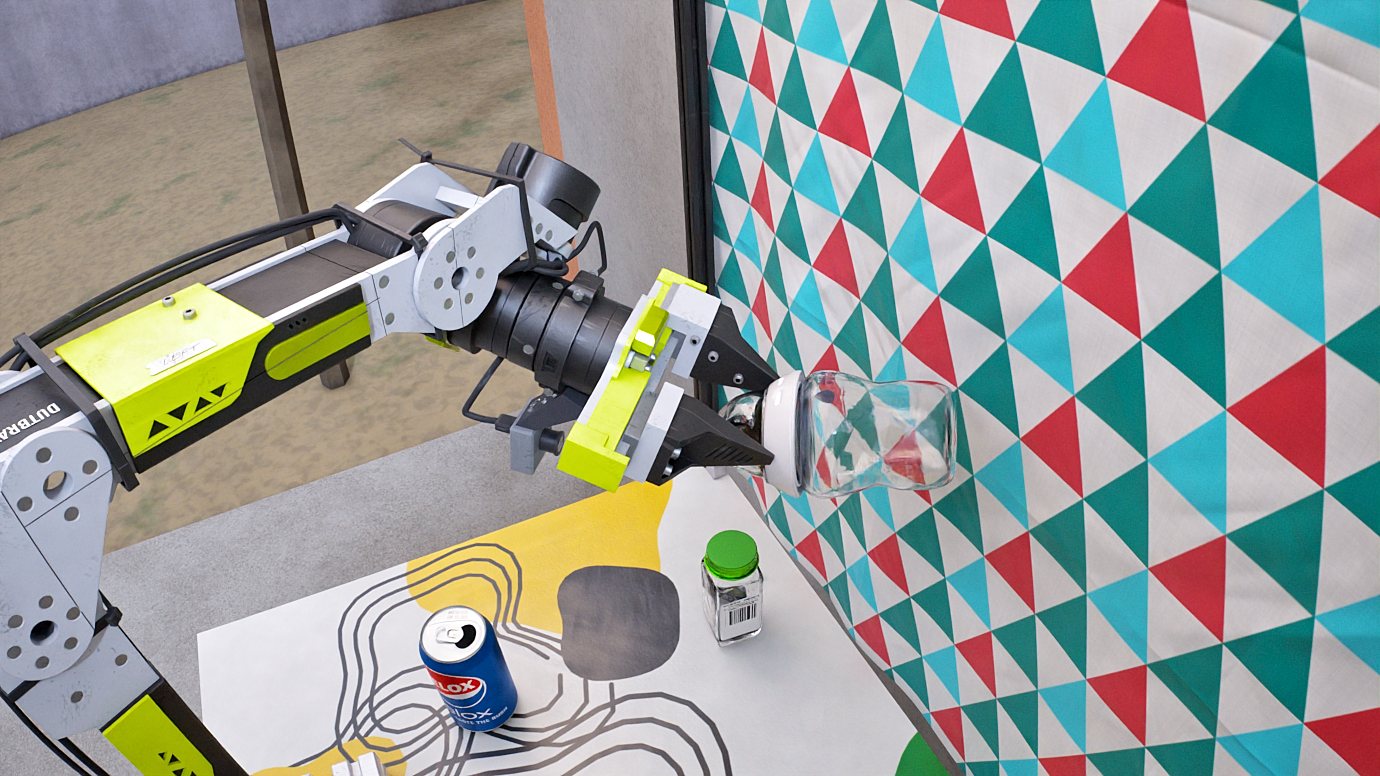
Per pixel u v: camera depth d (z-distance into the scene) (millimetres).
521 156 457
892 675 721
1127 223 348
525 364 477
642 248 1490
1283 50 248
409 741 699
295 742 698
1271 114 262
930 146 452
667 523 887
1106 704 446
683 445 429
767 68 591
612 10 1250
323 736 703
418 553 1926
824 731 690
